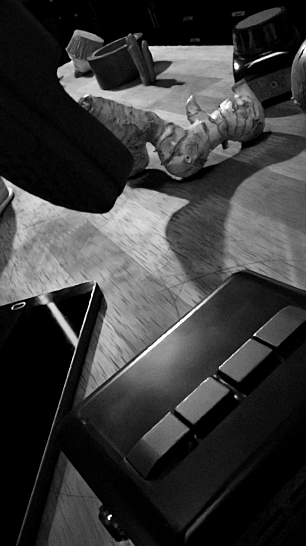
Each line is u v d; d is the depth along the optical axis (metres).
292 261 0.299
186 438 0.144
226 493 0.127
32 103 0.076
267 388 0.147
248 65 0.484
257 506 0.126
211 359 0.165
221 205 0.382
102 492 0.147
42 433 0.252
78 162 0.085
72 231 0.447
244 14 2.833
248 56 0.490
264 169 0.401
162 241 0.374
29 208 0.532
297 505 0.141
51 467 0.242
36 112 0.077
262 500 0.127
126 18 4.215
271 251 0.314
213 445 0.139
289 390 0.144
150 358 0.176
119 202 0.457
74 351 0.294
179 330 0.182
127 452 0.148
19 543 0.208
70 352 0.295
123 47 0.770
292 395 0.142
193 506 0.127
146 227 0.400
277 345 0.156
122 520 0.138
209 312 0.183
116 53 0.770
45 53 0.076
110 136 0.090
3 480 0.238
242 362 0.156
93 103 0.391
